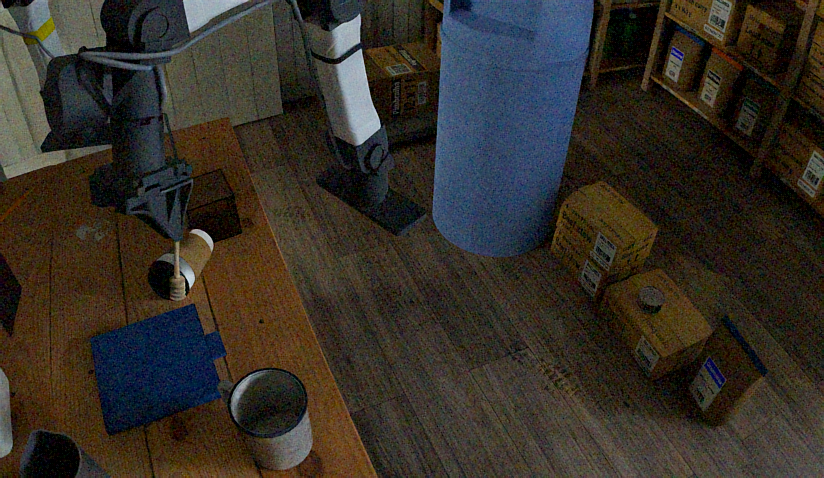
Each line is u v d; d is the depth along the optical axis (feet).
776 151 7.745
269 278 2.818
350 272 6.772
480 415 5.453
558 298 6.517
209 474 2.081
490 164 6.114
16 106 7.498
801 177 7.418
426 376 5.772
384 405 5.527
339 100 2.618
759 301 6.462
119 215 3.142
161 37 1.689
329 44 2.362
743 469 4.900
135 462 2.091
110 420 2.173
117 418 2.183
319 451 2.174
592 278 6.401
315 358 2.489
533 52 5.206
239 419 2.074
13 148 7.866
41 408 2.226
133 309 2.655
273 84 8.785
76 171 3.450
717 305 6.427
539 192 6.423
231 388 2.060
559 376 5.767
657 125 9.247
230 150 3.587
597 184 6.611
